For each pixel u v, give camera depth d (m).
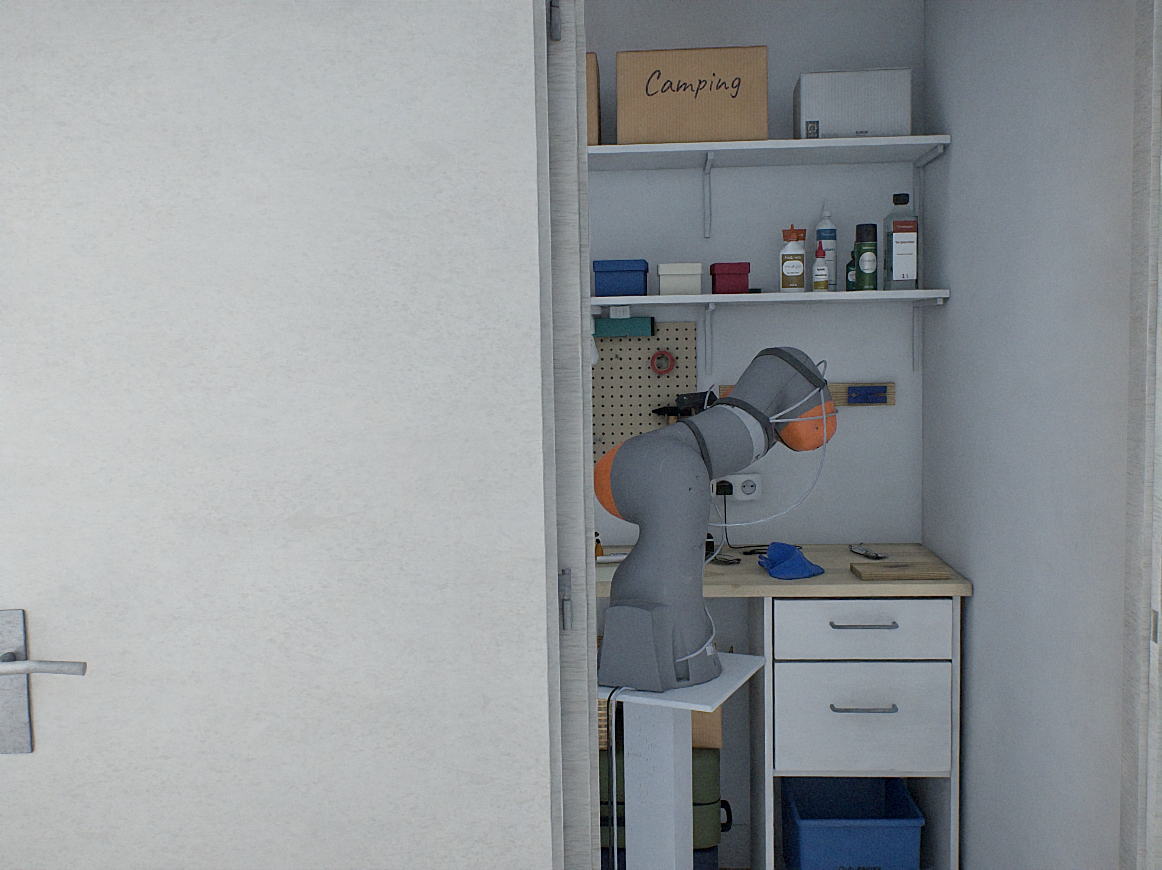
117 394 1.518
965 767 2.678
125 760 1.558
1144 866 1.632
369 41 1.489
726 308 3.081
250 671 1.552
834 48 3.008
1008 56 2.278
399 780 1.569
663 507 2.065
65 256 1.502
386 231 1.509
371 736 1.563
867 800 3.092
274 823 1.570
